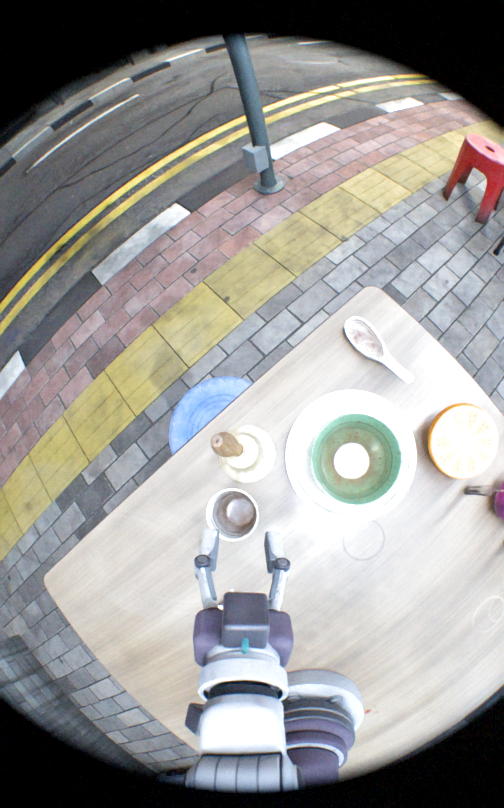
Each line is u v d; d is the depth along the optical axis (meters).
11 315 1.640
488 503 0.396
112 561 0.472
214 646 0.144
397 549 0.410
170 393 1.334
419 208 1.336
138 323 1.434
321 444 0.424
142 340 1.410
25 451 1.414
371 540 0.420
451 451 0.370
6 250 1.840
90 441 1.358
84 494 1.312
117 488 1.292
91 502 1.299
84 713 1.070
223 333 1.352
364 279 1.301
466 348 1.168
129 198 1.663
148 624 0.442
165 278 1.465
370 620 0.393
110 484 1.302
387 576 0.404
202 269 1.439
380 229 1.340
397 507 0.423
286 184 1.485
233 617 0.140
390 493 0.414
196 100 1.911
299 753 0.220
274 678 0.121
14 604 1.263
